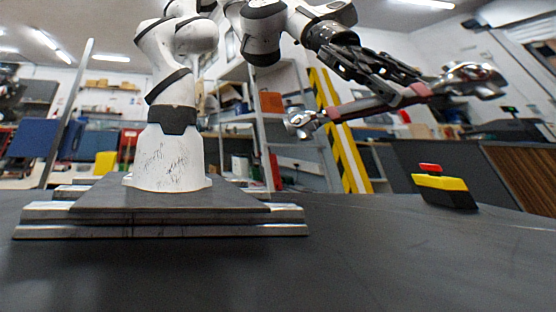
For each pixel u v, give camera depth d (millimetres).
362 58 296
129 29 4840
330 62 306
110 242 257
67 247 242
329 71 3649
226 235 284
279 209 309
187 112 430
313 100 1522
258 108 1481
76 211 260
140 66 7548
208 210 279
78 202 277
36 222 267
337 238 294
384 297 186
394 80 301
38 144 1283
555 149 1464
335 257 246
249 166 1691
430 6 3570
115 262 219
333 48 331
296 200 466
